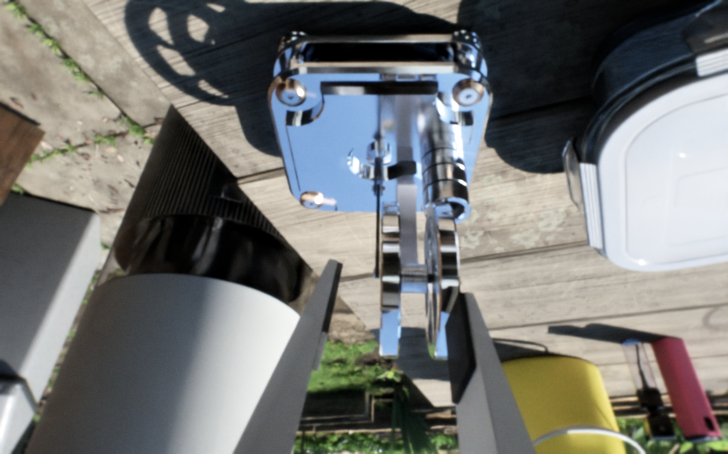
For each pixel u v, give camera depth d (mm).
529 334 517
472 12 217
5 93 1282
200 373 399
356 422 3433
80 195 1643
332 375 3146
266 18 223
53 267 1540
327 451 4068
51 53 1173
